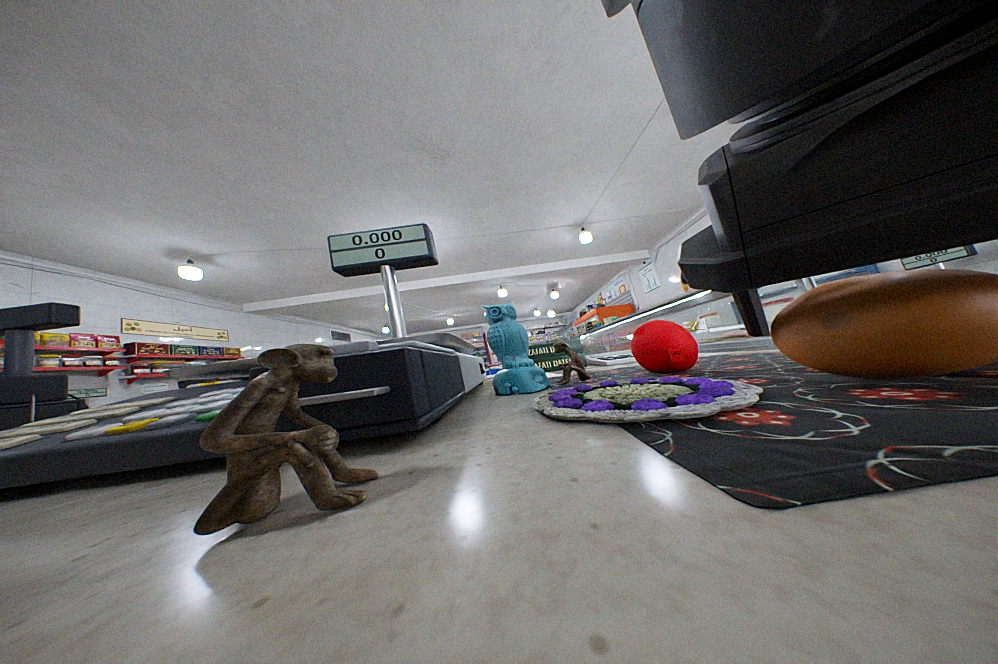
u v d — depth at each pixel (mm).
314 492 61
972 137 55
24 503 107
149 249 2294
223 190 1767
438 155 1724
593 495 55
